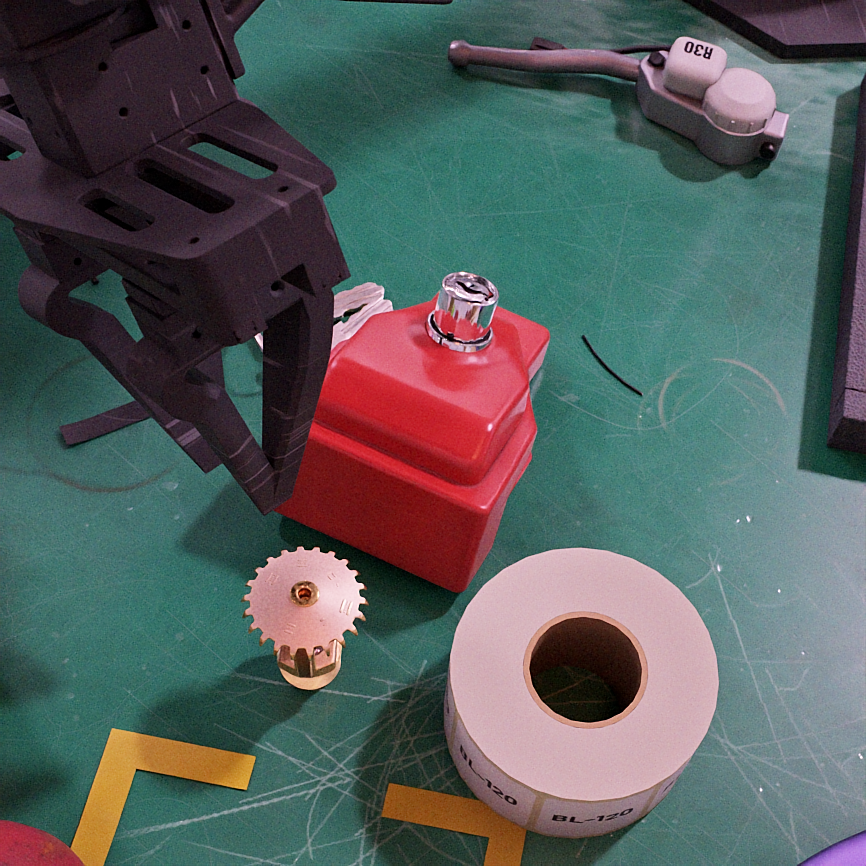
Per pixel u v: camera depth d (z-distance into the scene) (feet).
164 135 1.198
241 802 1.602
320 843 1.594
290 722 1.653
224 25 1.196
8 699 1.618
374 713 1.673
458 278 1.715
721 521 1.863
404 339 1.712
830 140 2.210
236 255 1.058
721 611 1.802
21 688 1.626
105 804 1.577
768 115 2.088
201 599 1.708
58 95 1.125
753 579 1.830
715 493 1.882
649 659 1.595
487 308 1.692
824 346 2.021
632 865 1.633
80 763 1.596
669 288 2.029
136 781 1.596
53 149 1.189
